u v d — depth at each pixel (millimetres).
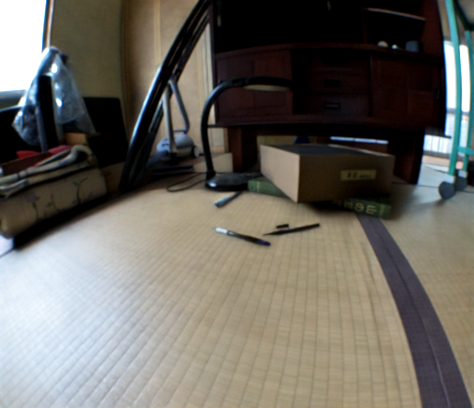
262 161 675
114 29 1463
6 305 157
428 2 310
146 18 1444
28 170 422
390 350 129
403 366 109
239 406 109
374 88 577
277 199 548
